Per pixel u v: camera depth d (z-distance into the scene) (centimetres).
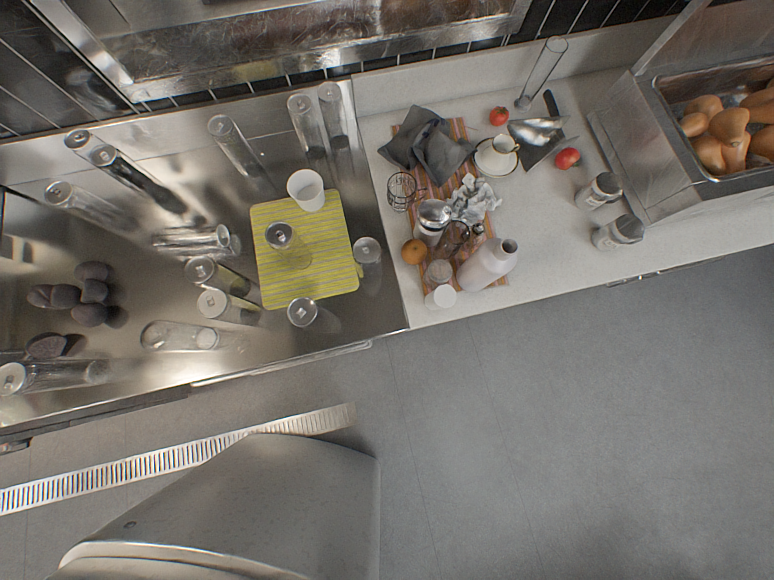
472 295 75.4
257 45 68.2
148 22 69.9
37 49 56.7
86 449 147.5
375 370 157.0
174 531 68.0
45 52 57.4
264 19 70.1
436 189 82.5
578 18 76.7
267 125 83.7
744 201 73.4
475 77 84.5
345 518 86.9
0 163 75.7
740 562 136.3
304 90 75.9
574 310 165.1
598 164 84.9
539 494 142.9
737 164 71.8
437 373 156.7
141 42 68.3
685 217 75.5
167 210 81.2
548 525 139.8
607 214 81.1
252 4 71.3
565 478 144.6
